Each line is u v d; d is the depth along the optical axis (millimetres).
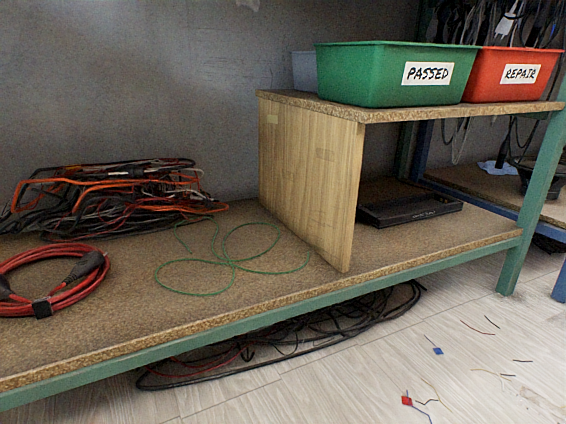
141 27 780
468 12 952
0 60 697
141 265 682
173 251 734
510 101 727
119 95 809
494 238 835
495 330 831
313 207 724
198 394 653
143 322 537
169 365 713
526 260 1131
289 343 769
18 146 760
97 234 772
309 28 951
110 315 549
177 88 859
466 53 609
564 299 926
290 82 984
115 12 750
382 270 691
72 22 725
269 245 767
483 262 1113
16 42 698
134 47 788
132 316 548
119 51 778
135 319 542
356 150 578
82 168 747
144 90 828
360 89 585
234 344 726
